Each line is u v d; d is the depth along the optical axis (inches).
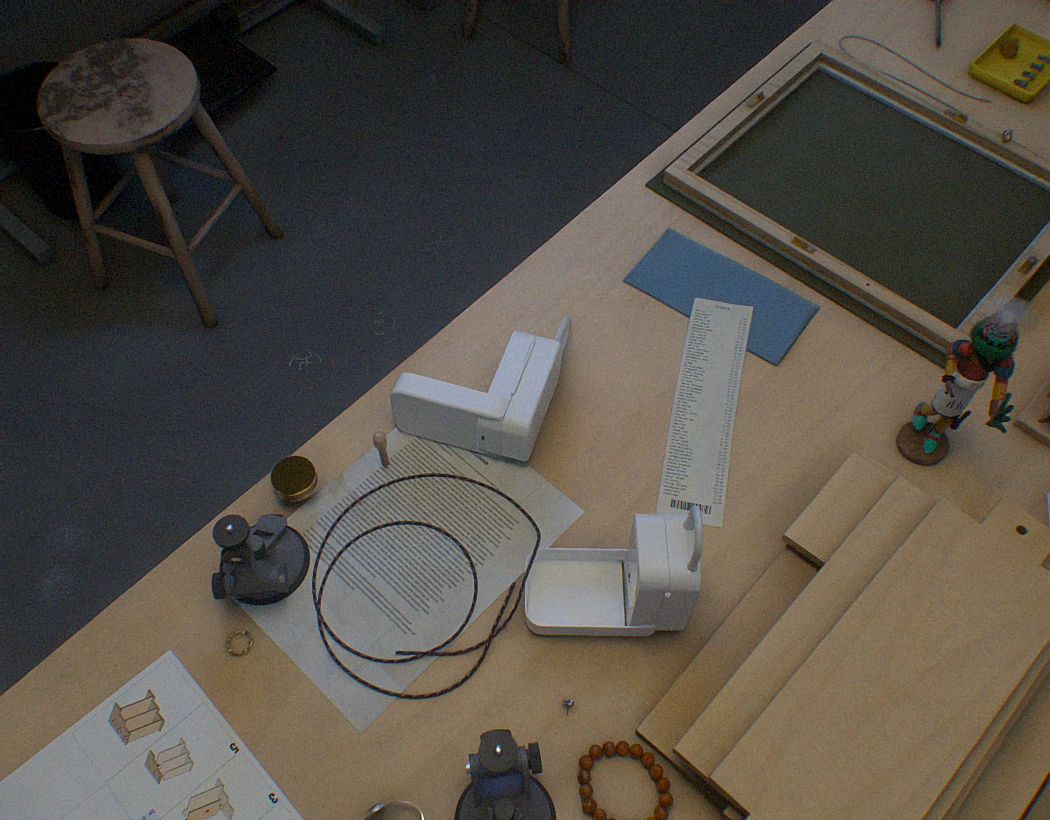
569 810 33.70
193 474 80.78
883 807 31.43
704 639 36.74
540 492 39.97
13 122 91.31
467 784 34.17
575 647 36.62
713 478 40.22
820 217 47.37
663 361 43.31
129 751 34.87
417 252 92.99
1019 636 34.28
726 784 31.84
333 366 86.24
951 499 39.66
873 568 36.15
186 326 88.66
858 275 44.41
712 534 38.95
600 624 36.86
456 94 104.22
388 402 42.34
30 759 34.75
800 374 42.87
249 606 37.60
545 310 44.87
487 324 44.49
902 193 48.10
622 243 46.90
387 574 38.19
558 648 36.61
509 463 40.69
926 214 47.37
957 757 32.20
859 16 55.28
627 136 100.70
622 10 110.99
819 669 33.75
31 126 93.30
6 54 99.80
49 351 87.37
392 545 38.83
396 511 39.60
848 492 38.29
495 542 38.84
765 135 50.30
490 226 94.60
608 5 111.47
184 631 37.14
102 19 105.49
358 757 34.68
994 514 36.71
